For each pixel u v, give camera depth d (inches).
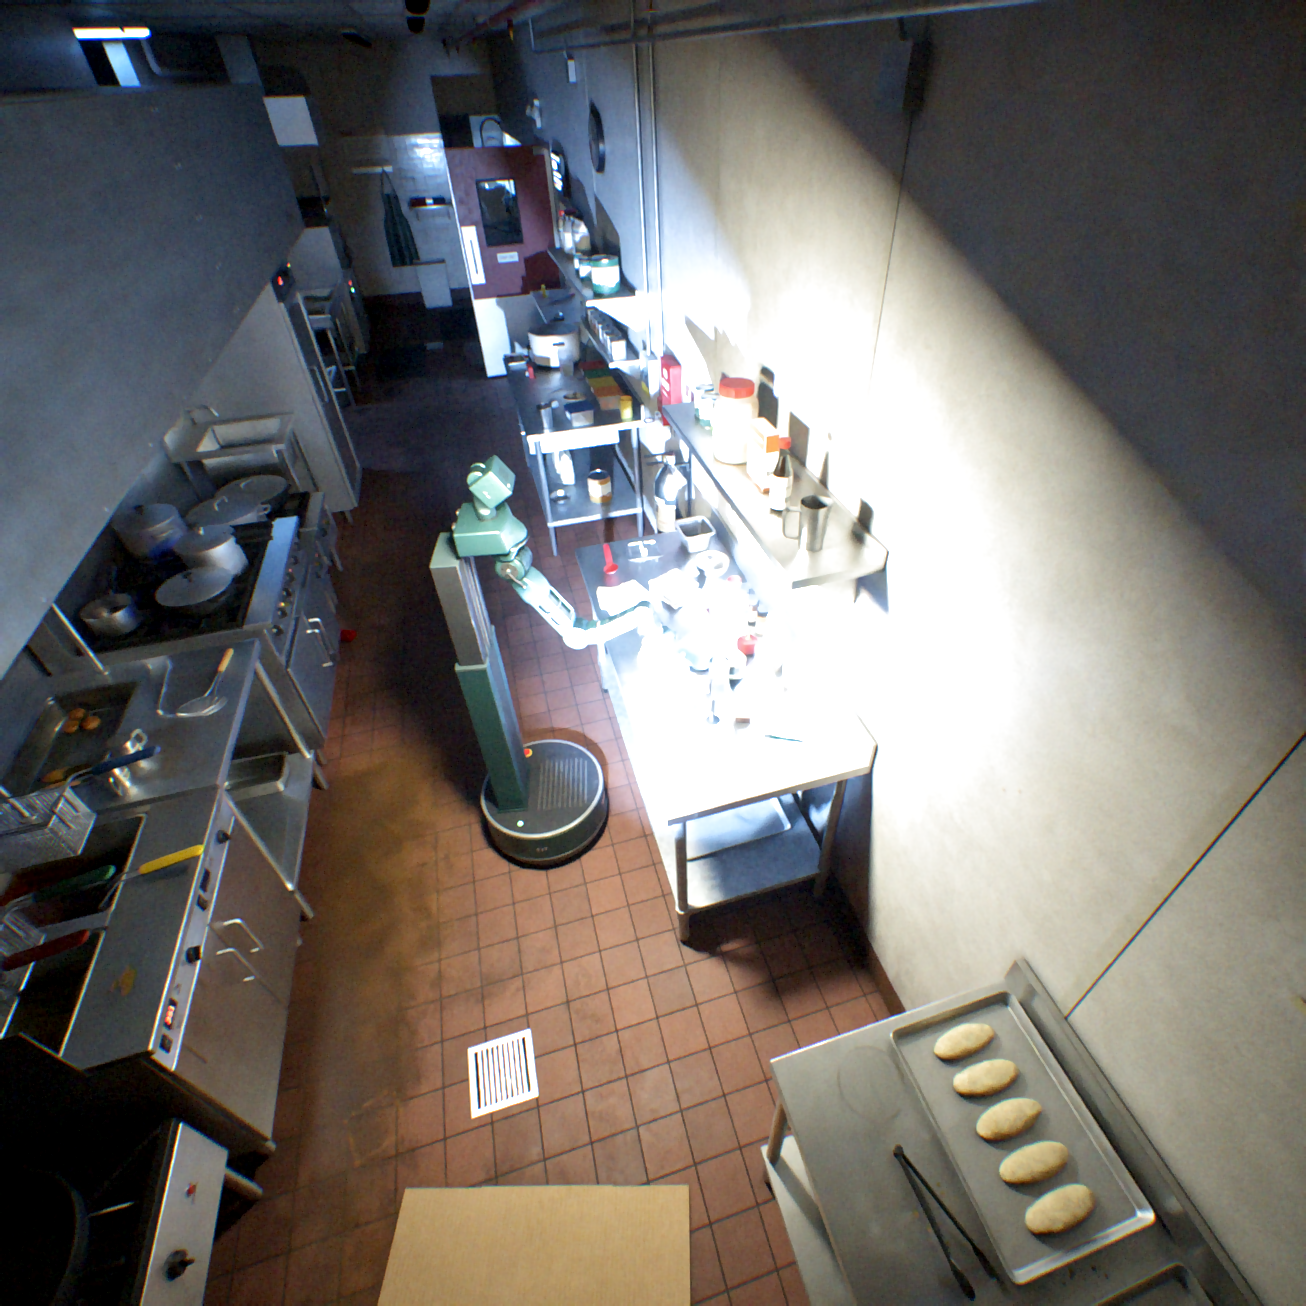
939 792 72.89
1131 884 49.89
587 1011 98.79
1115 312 41.94
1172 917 46.97
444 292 386.49
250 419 177.79
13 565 40.10
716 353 112.06
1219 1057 45.59
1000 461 54.08
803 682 98.67
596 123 153.48
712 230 102.87
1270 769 38.34
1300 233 32.03
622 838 120.70
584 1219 80.78
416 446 247.61
